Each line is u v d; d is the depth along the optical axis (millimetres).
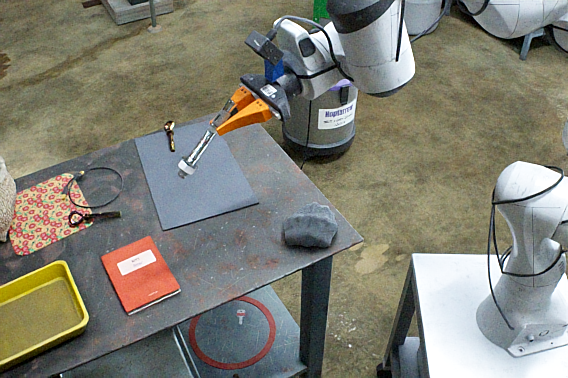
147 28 3351
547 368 967
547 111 2810
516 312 949
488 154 2455
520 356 984
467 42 3423
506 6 688
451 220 2097
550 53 3428
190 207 1042
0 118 2497
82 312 808
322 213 994
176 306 864
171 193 1070
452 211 2137
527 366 971
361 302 1770
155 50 3100
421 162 2374
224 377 1294
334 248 986
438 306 1079
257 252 968
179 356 1326
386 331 1684
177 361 1315
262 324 1426
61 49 3109
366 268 1883
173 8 3626
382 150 2425
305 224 970
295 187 1111
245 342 1379
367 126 2567
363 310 1745
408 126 2589
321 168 2301
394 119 2629
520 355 981
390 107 2714
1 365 714
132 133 2432
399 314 1307
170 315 849
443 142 2504
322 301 1151
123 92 2713
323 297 1142
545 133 2635
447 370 963
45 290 858
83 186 1077
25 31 3338
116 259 916
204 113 2584
